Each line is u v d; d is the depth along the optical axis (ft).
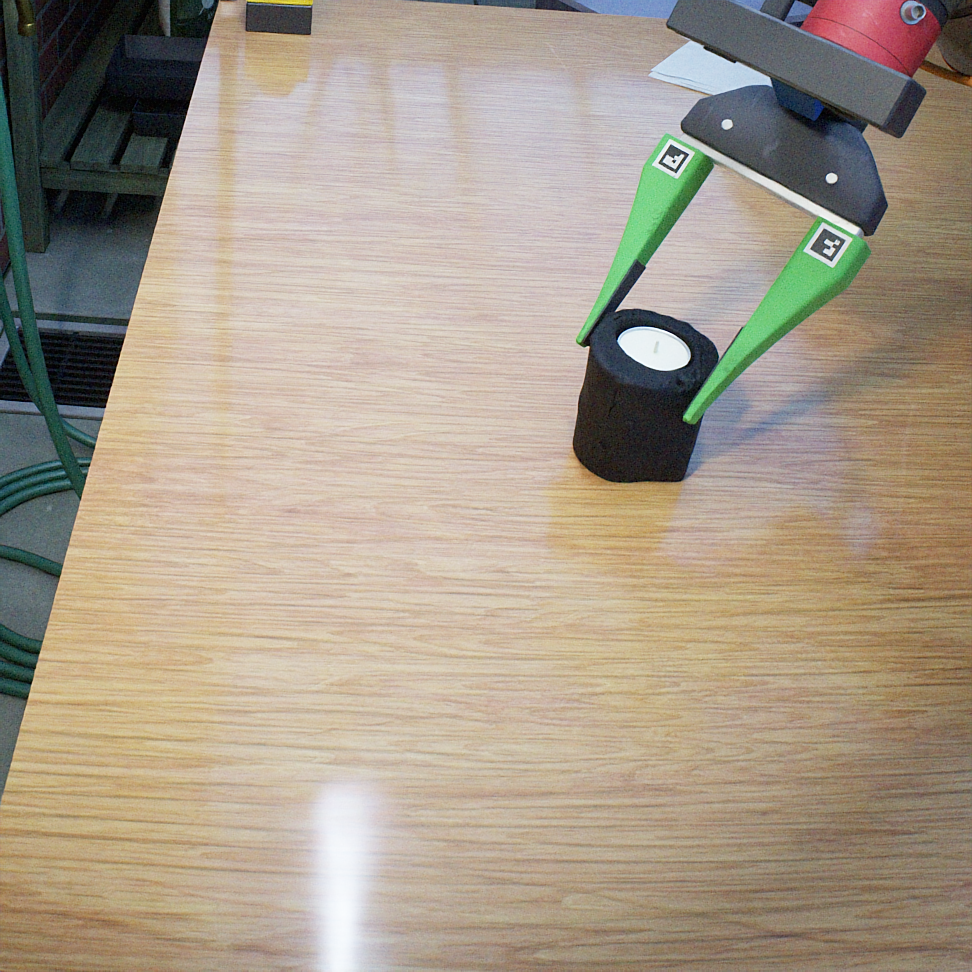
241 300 2.364
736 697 1.537
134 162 6.543
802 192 1.820
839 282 1.756
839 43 1.802
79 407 5.570
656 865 1.309
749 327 1.807
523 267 2.550
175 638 1.585
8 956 1.171
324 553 1.749
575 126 3.266
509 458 1.972
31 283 6.530
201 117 3.163
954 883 1.284
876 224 1.789
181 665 1.544
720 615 1.672
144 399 2.057
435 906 1.255
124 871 1.272
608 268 2.567
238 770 1.403
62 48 7.670
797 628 1.652
